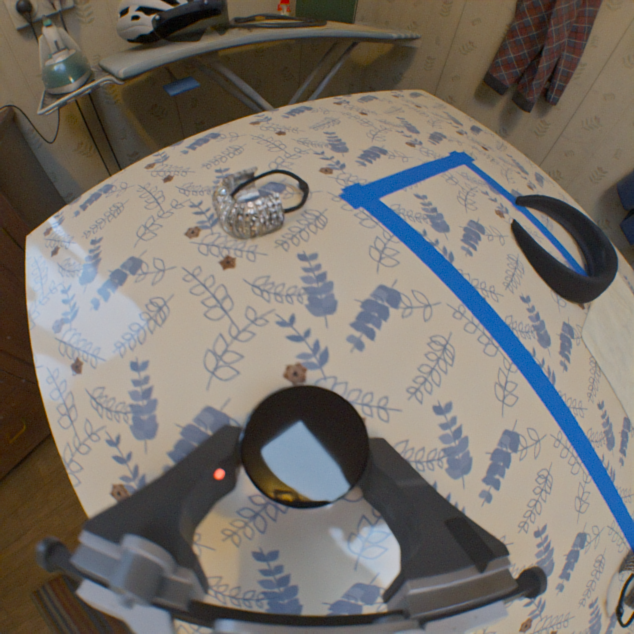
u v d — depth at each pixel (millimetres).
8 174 260
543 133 636
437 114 361
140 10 237
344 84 1031
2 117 240
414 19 647
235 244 201
